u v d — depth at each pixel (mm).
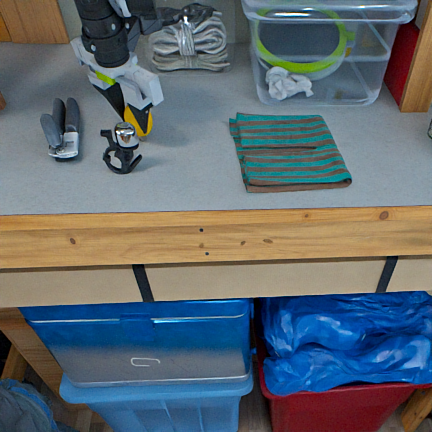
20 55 903
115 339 962
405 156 717
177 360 1051
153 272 773
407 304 1115
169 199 620
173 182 646
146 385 1141
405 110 806
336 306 1080
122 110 684
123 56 584
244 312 921
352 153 716
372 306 1103
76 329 922
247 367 1121
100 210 599
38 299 805
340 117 791
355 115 798
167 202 616
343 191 649
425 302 1124
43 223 595
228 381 1151
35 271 748
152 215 600
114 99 661
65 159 673
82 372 1069
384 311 1105
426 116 806
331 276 824
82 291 797
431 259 809
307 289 849
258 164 668
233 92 836
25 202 603
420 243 720
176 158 686
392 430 1553
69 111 696
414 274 840
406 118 798
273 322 1052
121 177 649
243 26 963
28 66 872
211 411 1304
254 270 791
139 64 898
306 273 810
